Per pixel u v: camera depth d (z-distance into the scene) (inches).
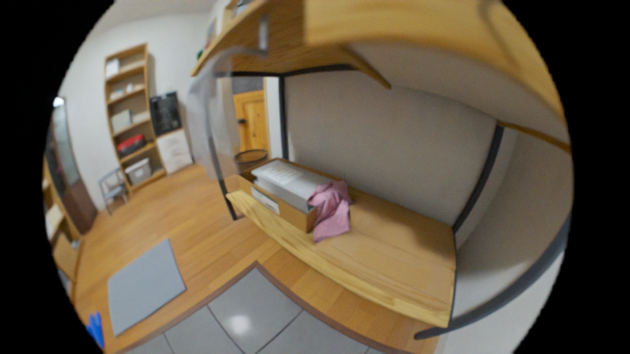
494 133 9.30
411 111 18.34
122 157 31.27
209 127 21.71
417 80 9.34
